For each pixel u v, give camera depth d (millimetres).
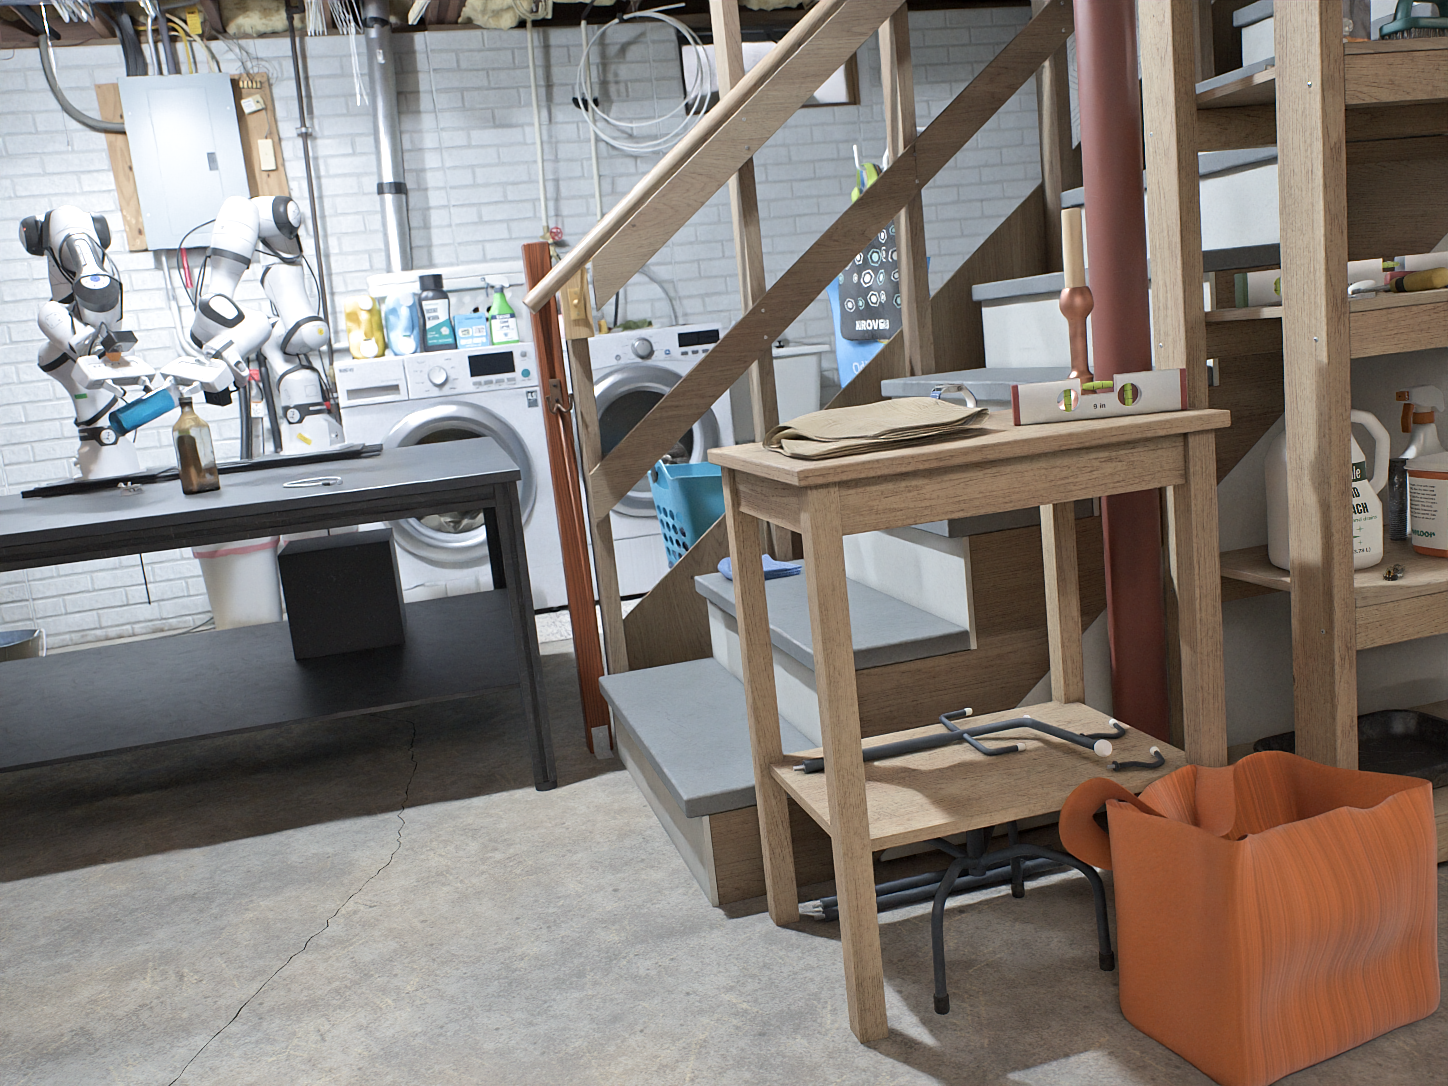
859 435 1631
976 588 2088
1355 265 2081
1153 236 2032
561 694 3425
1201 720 1676
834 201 5488
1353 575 1761
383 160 4849
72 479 3471
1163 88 1952
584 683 2853
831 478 1470
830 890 2053
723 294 5417
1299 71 1671
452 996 1841
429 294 4376
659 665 2938
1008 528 2090
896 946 1846
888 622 2199
